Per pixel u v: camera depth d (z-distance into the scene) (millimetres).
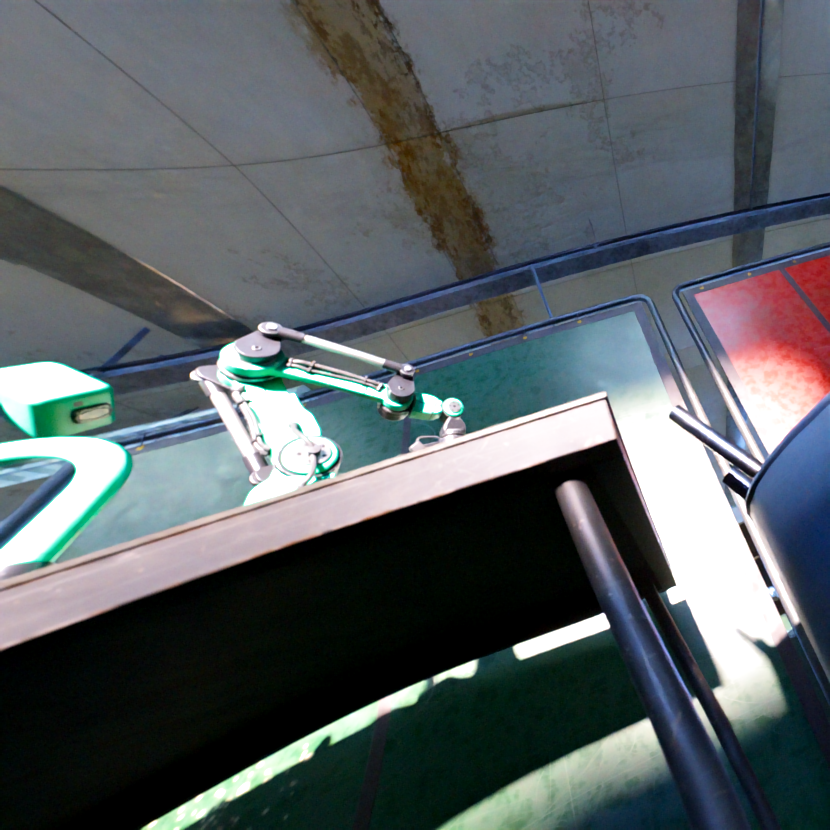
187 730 509
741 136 2688
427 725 746
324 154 1860
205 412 2347
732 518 1034
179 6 1460
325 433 1181
